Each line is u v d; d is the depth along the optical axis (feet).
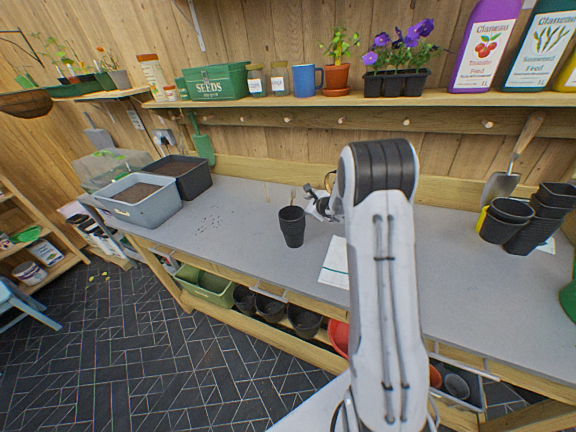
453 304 1.909
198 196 3.852
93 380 4.416
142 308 5.652
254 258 2.567
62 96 4.147
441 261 2.279
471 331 1.723
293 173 3.669
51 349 5.002
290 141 3.573
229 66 2.685
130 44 3.709
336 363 3.633
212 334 4.951
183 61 3.495
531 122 1.999
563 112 1.961
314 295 2.113
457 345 1.672
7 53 5.362
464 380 3.149
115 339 5.061
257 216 3.216
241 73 2.903
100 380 4.405
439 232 2.610
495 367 1.855
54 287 6.493
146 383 4.295
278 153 3.817
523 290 1.943
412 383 0.850
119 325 5.332
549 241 2.329
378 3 2.192
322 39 2.569
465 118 2.289
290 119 2.980
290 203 3.356
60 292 6.320
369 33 2.362
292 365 4.315
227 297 4.347
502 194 2.415
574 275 1.868
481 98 1.881
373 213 0.900
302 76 2.466
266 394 3.984
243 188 3.924
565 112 1.955
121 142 5.631
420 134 2.747
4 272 6.214
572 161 2.277
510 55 2.032
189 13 3.008
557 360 1.514
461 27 2.056
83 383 4.387
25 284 6.240
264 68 3.045
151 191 3.415
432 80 2.384
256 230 2.966
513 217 1.806
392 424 0.854
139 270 6.721
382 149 0.909
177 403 3.995
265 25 2.722
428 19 1.945
